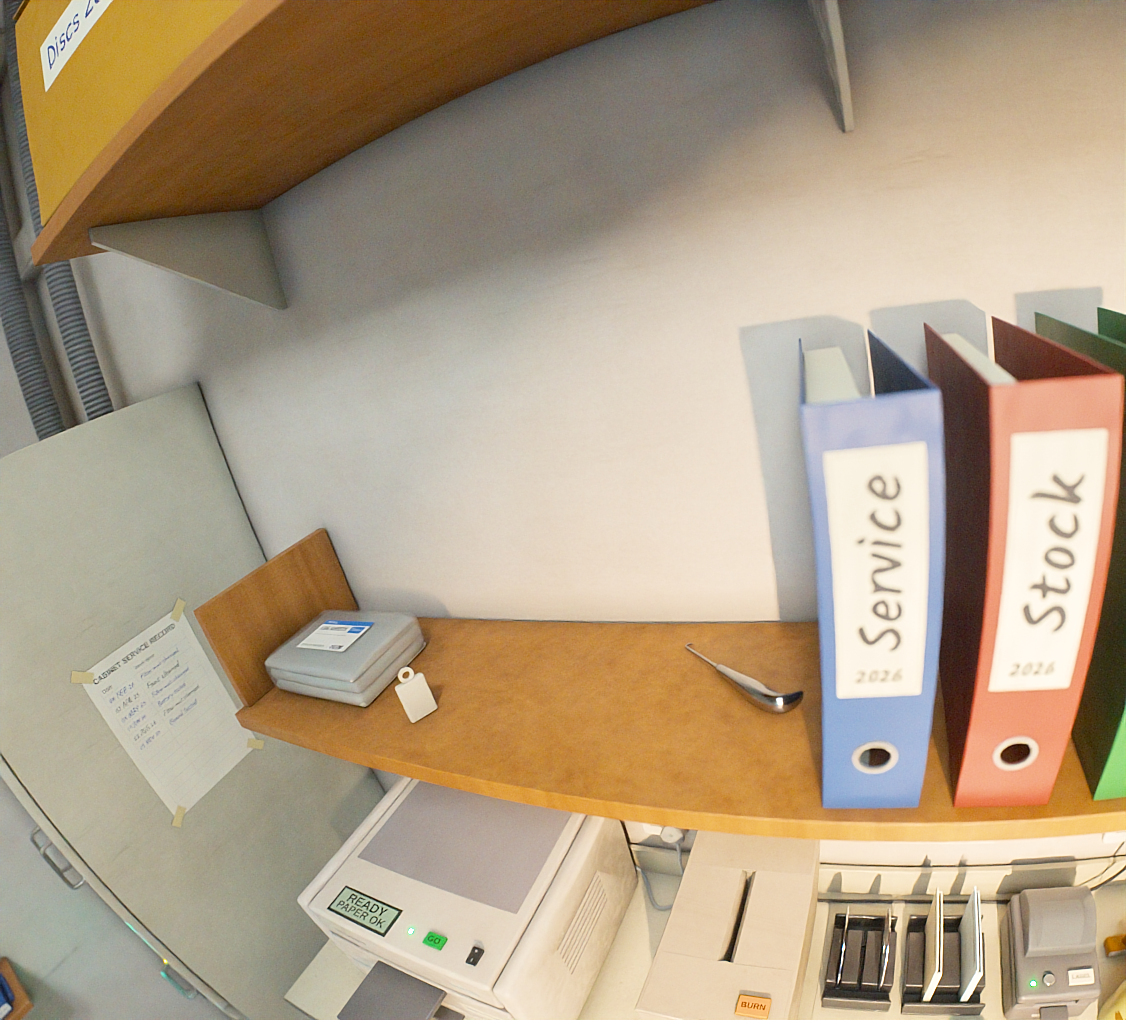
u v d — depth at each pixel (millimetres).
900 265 460
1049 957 476
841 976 623
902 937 668
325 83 415
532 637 762
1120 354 265
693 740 517
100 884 636
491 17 382
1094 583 259
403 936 662
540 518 735
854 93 412
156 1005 1085
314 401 814
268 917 889
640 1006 521
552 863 742
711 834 732
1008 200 393
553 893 693
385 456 799
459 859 779
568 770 522
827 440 299
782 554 623
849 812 389
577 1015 689
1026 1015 454
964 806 351
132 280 898
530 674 685
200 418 914
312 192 673
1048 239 390
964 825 339
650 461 644
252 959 833
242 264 687
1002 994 515
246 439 916
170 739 801
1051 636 281
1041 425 246
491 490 748
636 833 927
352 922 693
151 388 991
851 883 764
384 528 857
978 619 316
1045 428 246
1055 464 249
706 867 684
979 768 334
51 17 359
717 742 506
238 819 886
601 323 602
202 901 782
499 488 741
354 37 353
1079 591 264
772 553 628
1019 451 256
